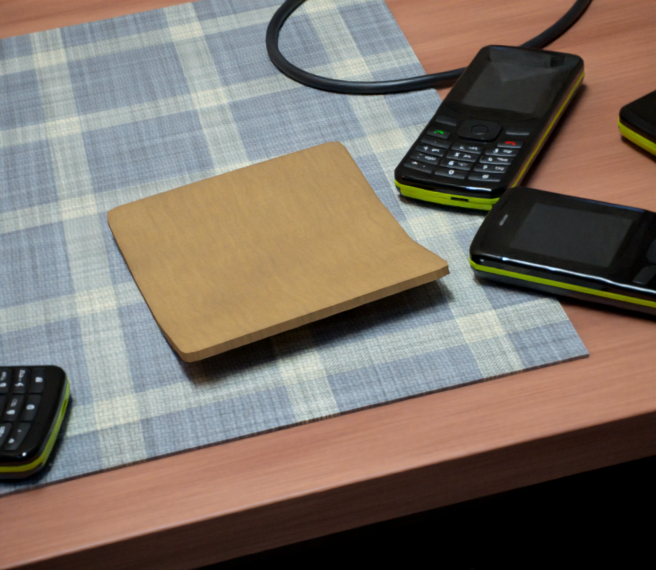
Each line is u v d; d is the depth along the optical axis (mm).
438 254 682
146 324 664
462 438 592
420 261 656
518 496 1445
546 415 597
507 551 1470
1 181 765
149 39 865
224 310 653
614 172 720
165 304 666
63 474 596
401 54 823
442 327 642
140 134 787
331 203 711
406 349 633
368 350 635
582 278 634
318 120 780
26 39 879
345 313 656
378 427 601
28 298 687
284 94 804
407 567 1451
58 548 569
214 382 629
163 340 654
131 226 706
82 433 614
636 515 1482
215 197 716
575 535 1374
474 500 1435
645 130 718
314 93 801
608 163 727
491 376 615
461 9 859
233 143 771
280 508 579
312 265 677
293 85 810
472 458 587
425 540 1436
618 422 593
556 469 601
